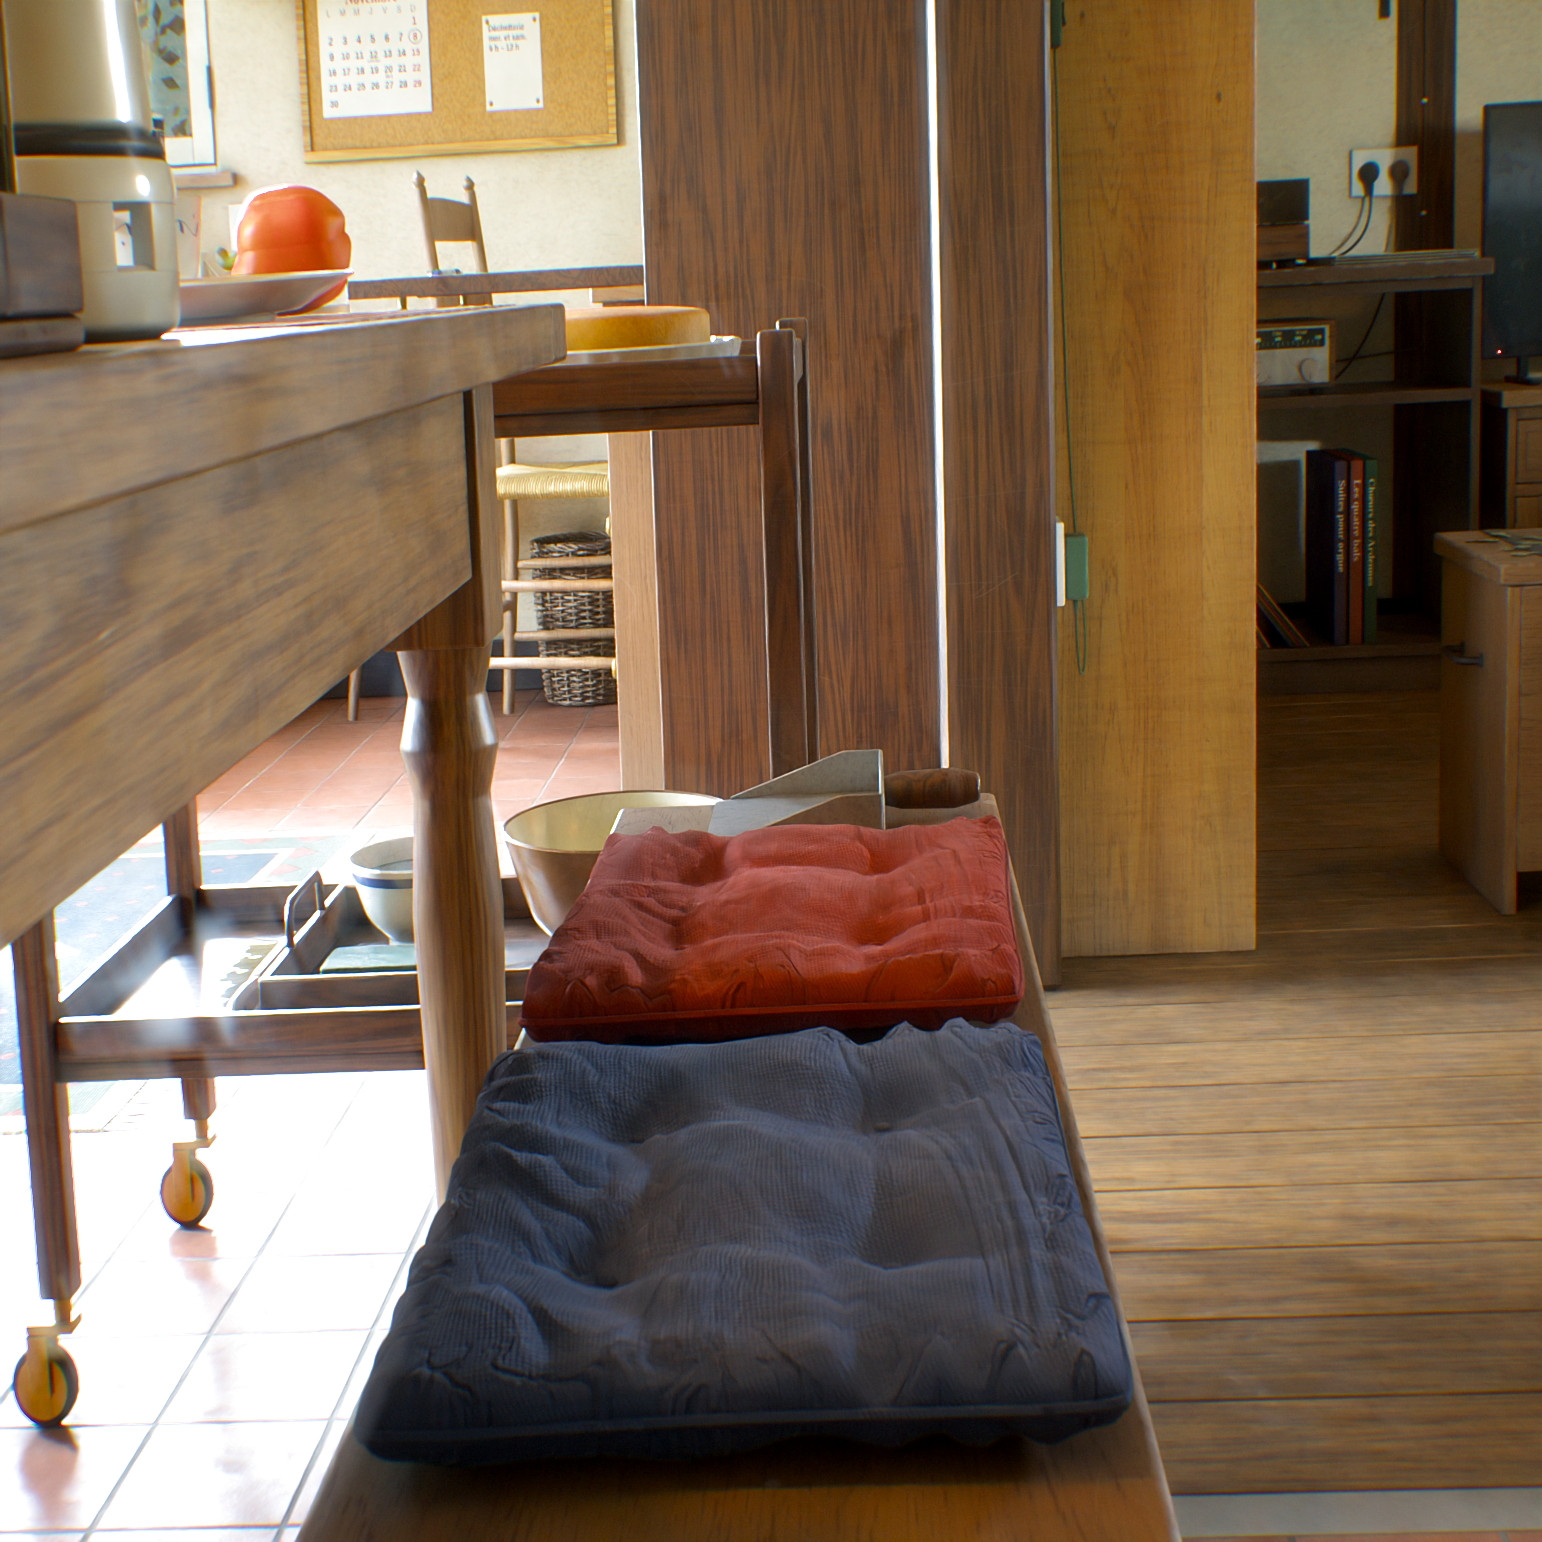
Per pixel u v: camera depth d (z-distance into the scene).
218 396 0.778
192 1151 2.337
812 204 2.938
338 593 1.173
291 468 1.083
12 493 0.588
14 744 0.725
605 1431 0.722
